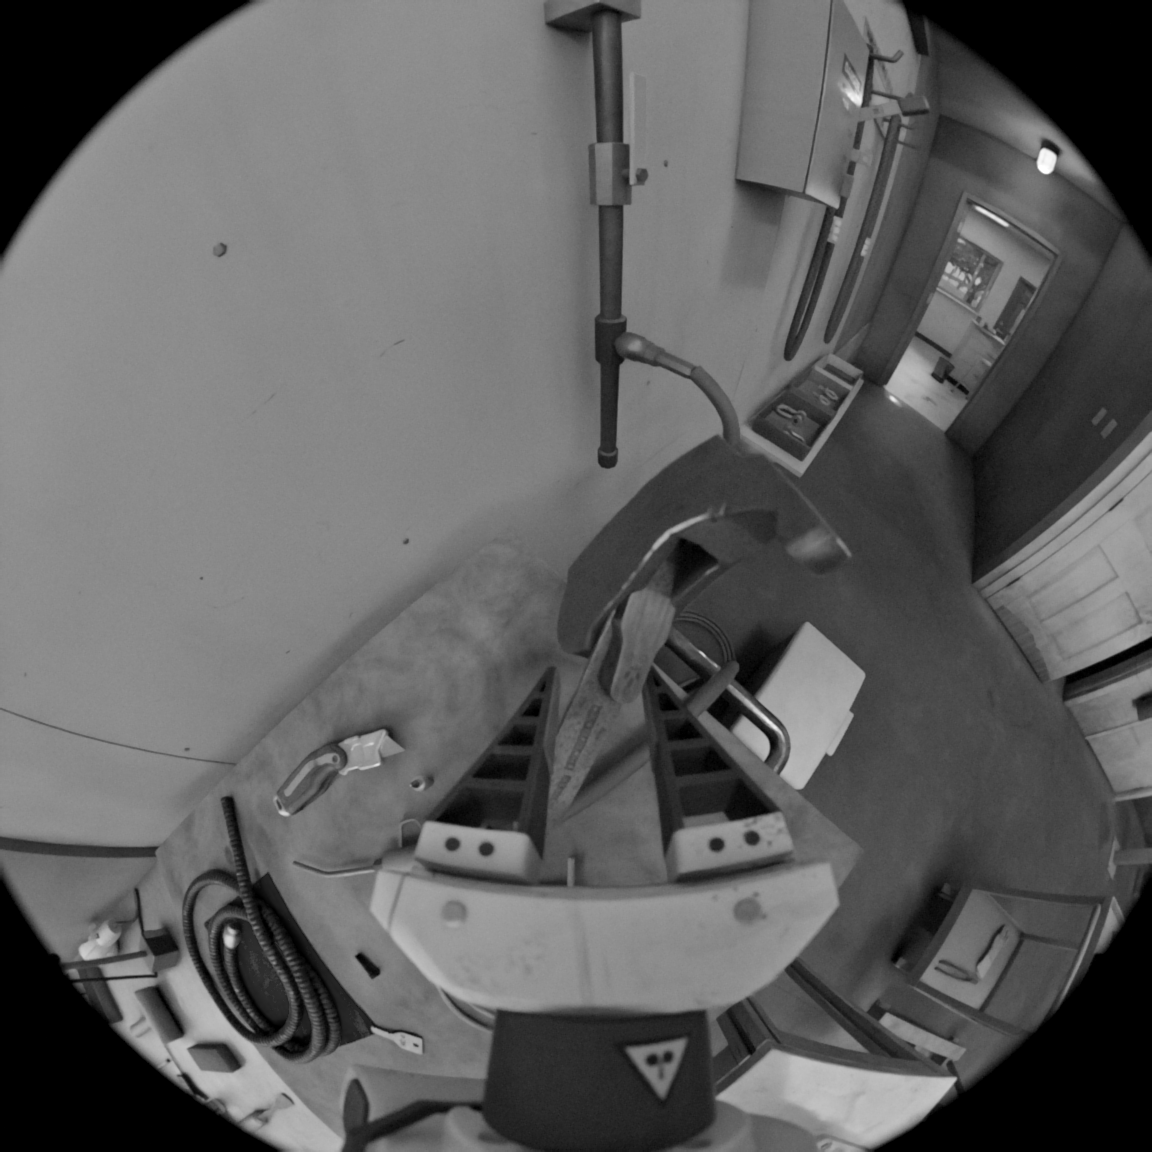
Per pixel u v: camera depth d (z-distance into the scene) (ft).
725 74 0.369
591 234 0.762
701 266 1.152
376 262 0.490
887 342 6.430
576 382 1.205
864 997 1.289
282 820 0.679
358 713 0.873
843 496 5.259
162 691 0.569
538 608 1.026
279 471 0.638
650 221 0.831
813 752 2.527
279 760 0.779
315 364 0.554
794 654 3.026
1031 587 2.876
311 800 0.707
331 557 0.912
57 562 0.213
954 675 3.414
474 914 0.165
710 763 0.333
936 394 7.802
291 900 0.541
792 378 3.458
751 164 0.722
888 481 5.457
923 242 3.607
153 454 0.358
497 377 0.953
